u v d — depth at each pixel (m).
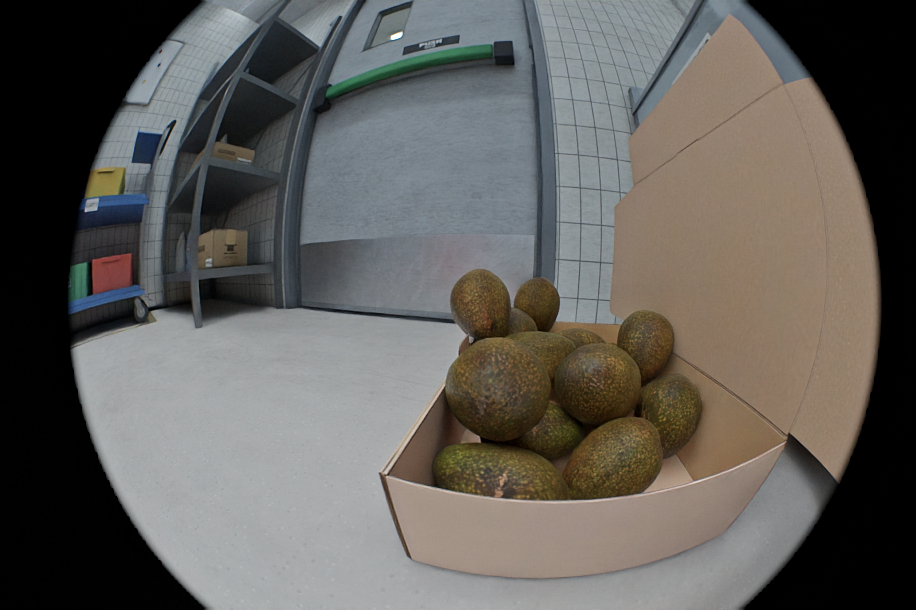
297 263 0.913
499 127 0.686
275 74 0.718
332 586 0.064
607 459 0.133
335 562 0.085
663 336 0.216
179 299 0.810
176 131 0.438
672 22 0.329
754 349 0.106
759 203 0.093
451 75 0.679
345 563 0.087
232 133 0.722
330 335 0.596
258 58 0.508
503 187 0.717
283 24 0.368
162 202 0.548
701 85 0.108
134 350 0.195
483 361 0.144
